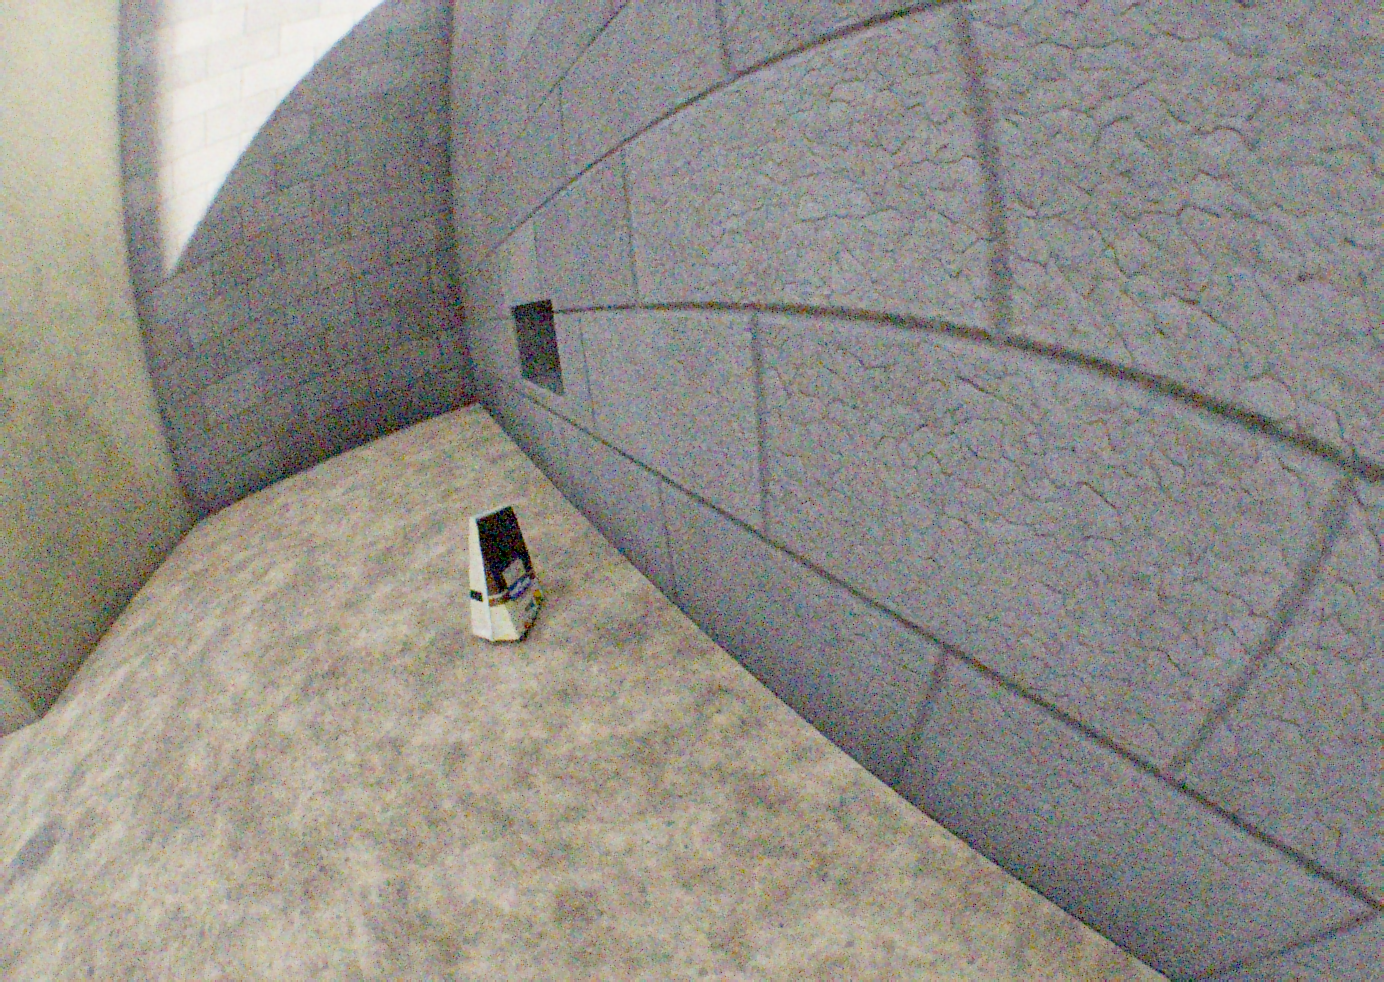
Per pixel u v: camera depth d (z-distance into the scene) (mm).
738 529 489
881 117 190
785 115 243
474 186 1168
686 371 473
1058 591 211
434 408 2082
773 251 315
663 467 589
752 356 381
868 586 353
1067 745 213
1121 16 54
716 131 301
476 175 1112
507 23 578
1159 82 61
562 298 712
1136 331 132
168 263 832
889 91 175
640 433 614
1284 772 69
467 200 1327
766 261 325
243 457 1462
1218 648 117
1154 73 60
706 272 389
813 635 436
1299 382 64
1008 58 110
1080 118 102
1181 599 138
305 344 1530
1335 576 57
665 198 394
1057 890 213
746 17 210
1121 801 170
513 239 884
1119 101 82
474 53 874
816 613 422
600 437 749
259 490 1568
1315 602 66
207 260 987
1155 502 146
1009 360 201
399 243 1646
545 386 1030
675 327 462
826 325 303
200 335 1102
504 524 684
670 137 349
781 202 287
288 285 1355
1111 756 180
